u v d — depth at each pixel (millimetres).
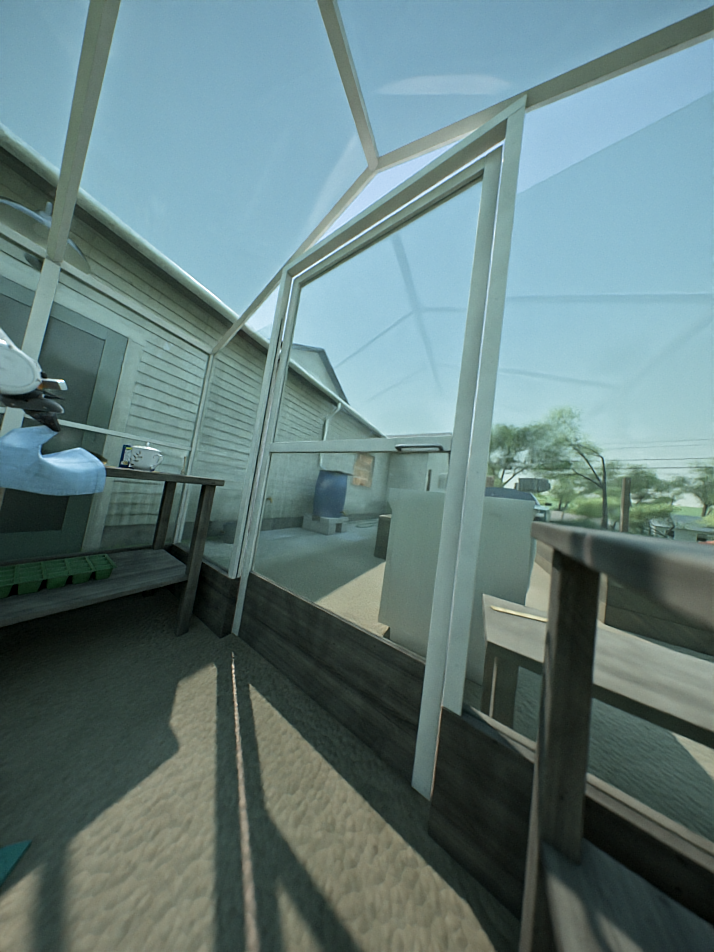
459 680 463
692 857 295
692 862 293
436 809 450
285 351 1033
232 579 952
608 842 331
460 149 630
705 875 287
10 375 362
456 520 544
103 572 815
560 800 291
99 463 667
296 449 899
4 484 531
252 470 987
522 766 392
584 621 301
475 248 609
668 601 112
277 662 805
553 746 301
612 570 158
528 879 314
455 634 478
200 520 947
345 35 608
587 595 303
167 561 1050
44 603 645
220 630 937
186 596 927
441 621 532
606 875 271
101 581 803
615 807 337
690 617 103
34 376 389
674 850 301
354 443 744
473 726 437
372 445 704
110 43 557
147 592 1170
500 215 545
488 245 591
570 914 241
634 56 455
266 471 996
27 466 548
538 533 344
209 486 966
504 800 398
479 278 592
